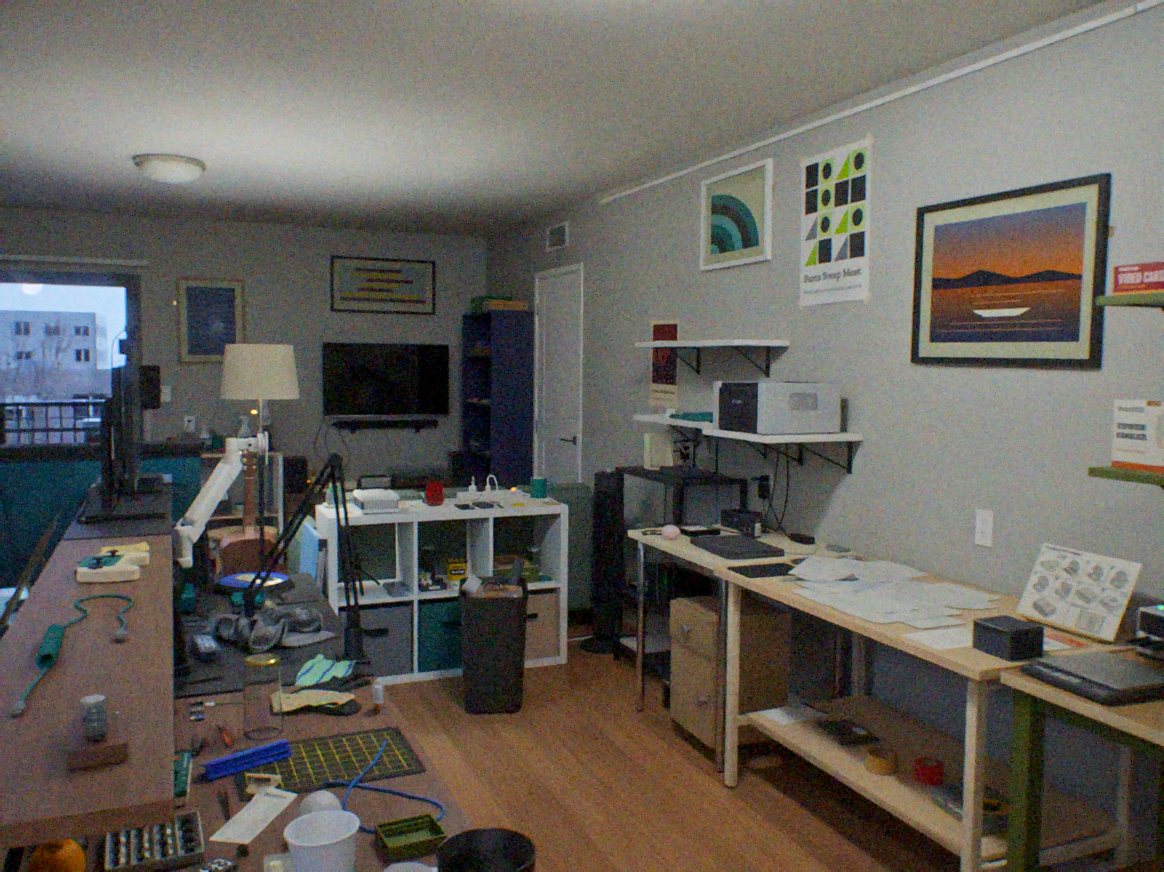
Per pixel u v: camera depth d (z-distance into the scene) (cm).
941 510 321.9
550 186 549.4
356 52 312.8
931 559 326.6
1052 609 261.0
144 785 81.4
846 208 363.3
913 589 301.4
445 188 559.1
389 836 141.7
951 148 314.8
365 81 345.3
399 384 749.8
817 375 382.3
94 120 406.3
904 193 335.3
